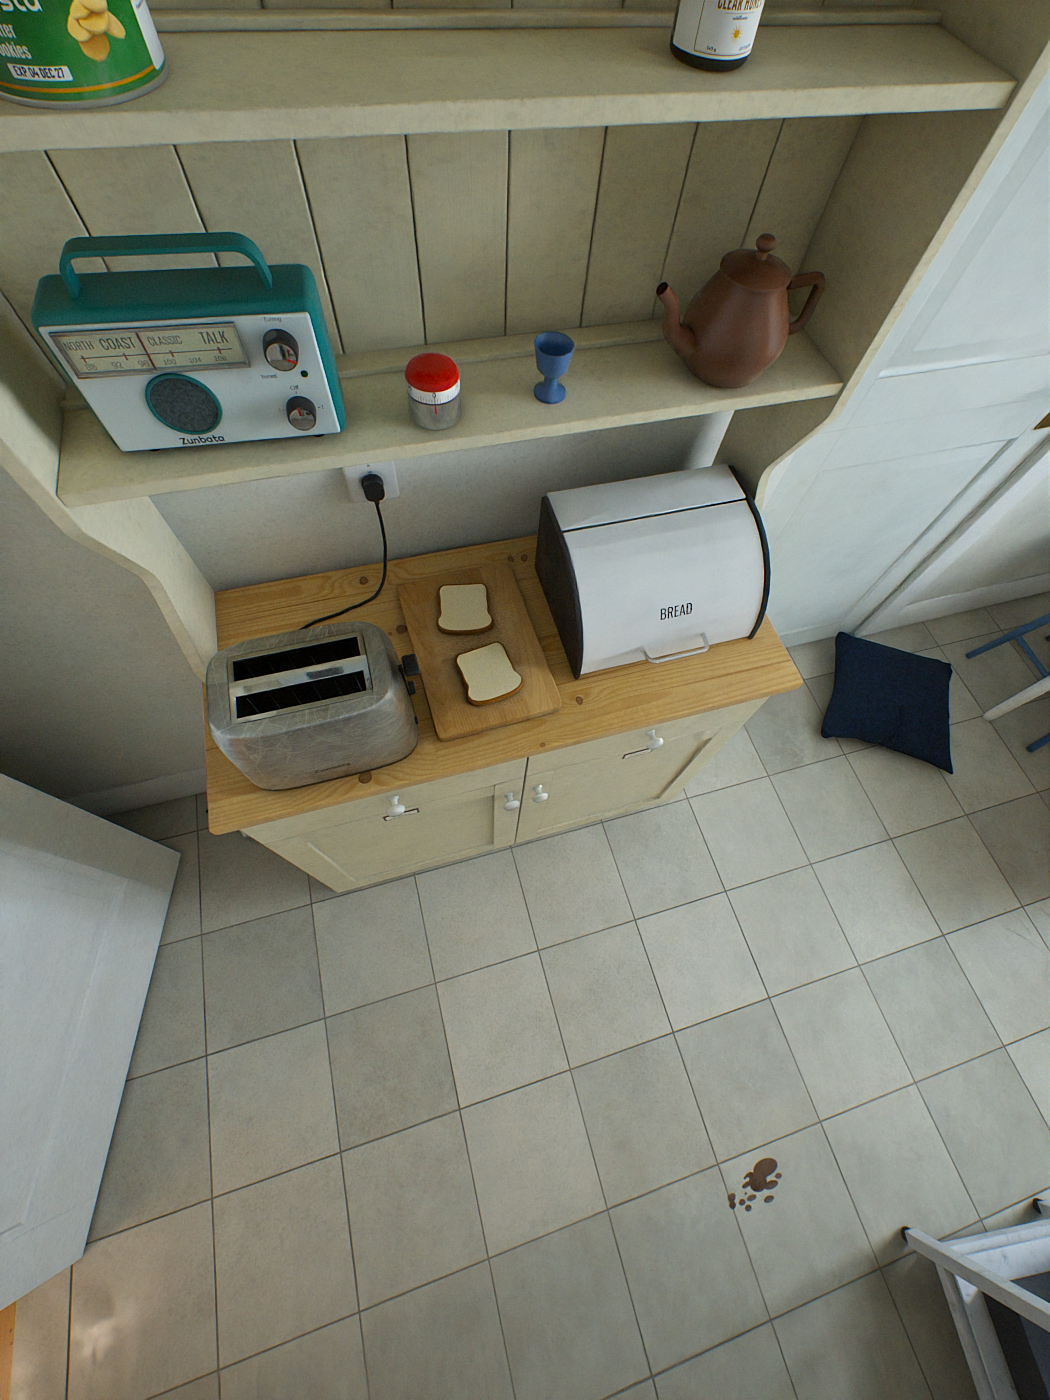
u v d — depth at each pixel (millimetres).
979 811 1917
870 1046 1587
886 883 1789
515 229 672
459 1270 1327
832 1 577
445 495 1037
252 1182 1371
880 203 679
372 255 655
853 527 1537
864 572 1789
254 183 573
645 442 1062
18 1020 1113
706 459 1147
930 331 1029
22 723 1261
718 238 747
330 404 626
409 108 425
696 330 711
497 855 1747
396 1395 1232
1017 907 1784
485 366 748
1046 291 1024
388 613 1058
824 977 1657
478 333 766
